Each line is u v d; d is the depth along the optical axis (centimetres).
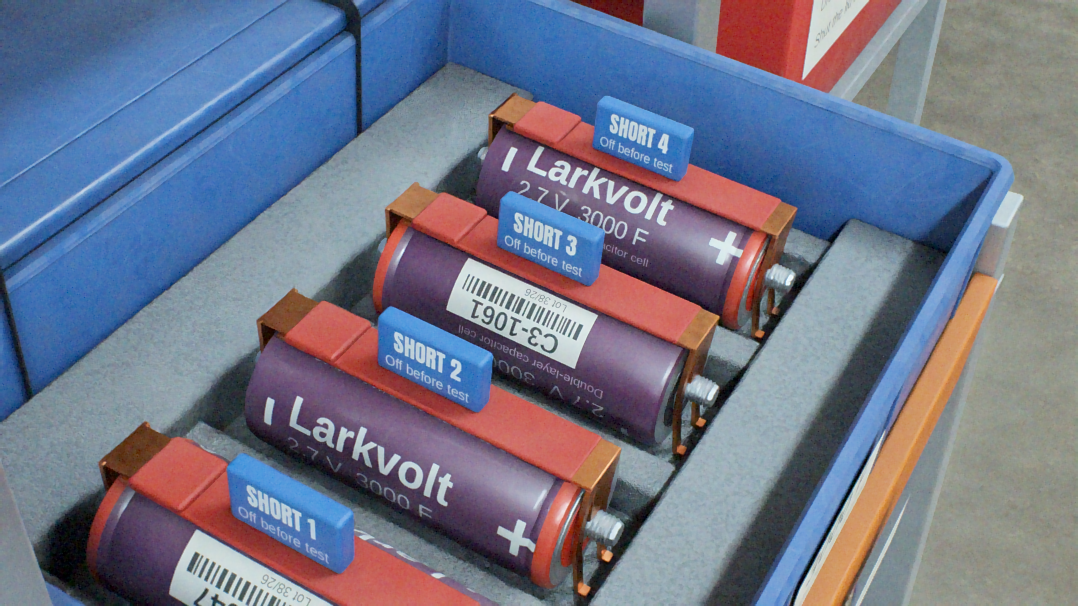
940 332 61.9
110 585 48.2
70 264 52.8
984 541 134.9
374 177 65.3
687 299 61.9
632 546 50.2
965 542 134.8
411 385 50.9
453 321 57.5
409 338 49.6
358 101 66.9
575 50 69.1
